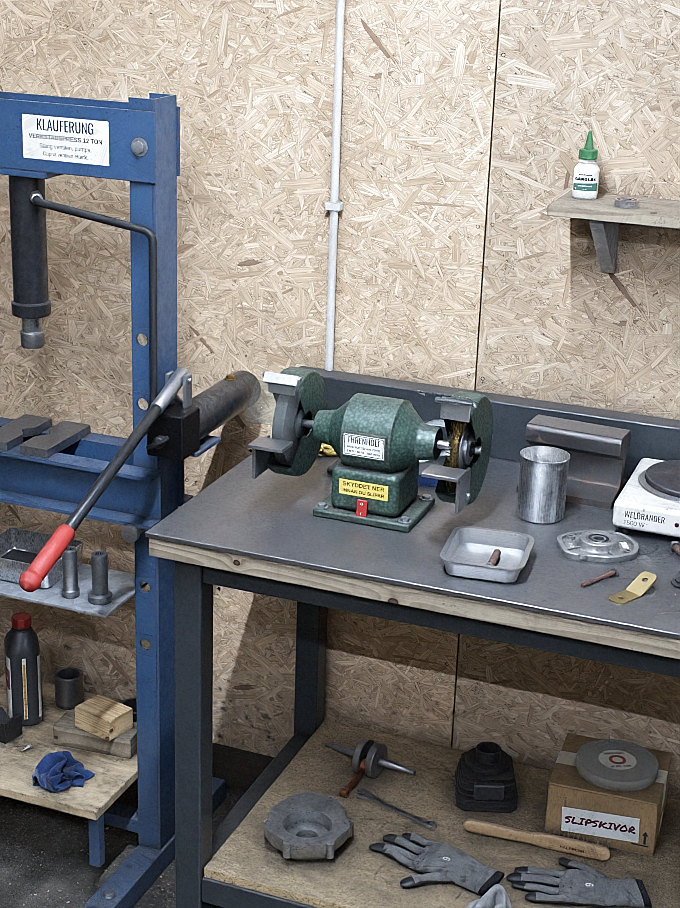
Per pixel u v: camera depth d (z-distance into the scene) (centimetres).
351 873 268.2
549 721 302.5
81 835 317.5
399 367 291.2
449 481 245.4
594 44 259.7
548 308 276.8
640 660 224.9
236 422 308.0
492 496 264.9
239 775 335.0
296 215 289.4
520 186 271.9
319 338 295.5
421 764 303.0
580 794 276.7
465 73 269.3
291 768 300.1
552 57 262.9
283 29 279.2
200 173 294.1
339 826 273.6
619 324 272.9
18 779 296.9
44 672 346.4
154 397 269.7
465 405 238.2
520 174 271.2
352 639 313.6
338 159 281.3
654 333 271.0
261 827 280.6
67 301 314.0
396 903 260.6
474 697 307.1
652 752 288.9
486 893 256.8
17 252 275.6
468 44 267.6
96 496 246.0
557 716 301.5
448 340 285.8
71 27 294.8
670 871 271.8
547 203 271.0
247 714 329.1
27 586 231.0
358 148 280.8
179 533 245.0
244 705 328.7
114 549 328.7
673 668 223.4
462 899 262.2
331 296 289.8
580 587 230.4
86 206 305.6
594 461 264.8
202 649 253.7
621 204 253.3
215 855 272.0
